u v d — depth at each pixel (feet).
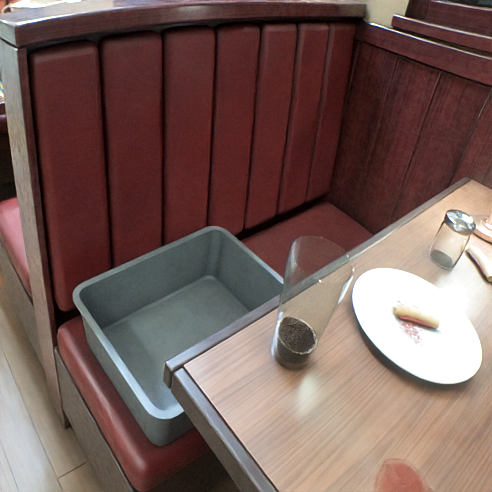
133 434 2.712
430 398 1.638
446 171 3.327
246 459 1.515
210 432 1.645
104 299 3.198
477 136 2.996
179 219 3.559
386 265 2.289
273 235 4.195
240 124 3.424
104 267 3.369
